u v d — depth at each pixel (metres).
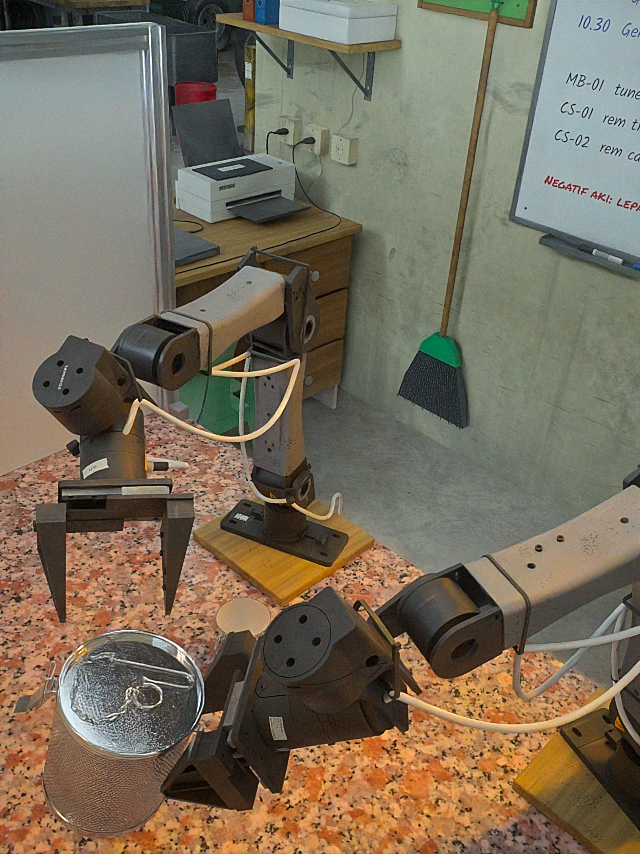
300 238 2.783
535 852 0.935
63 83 1.220
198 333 0.880
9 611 1.178
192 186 2.837
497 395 2.907
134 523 1.348
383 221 3.000
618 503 0.710
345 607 0.598
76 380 0.758
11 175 1.221
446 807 0.972
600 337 2.551
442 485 2.968
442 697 1.100
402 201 2.908
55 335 1.388
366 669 0.613
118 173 1.345
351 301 3.256
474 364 2.932
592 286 2.511
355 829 0.943
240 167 2.906
